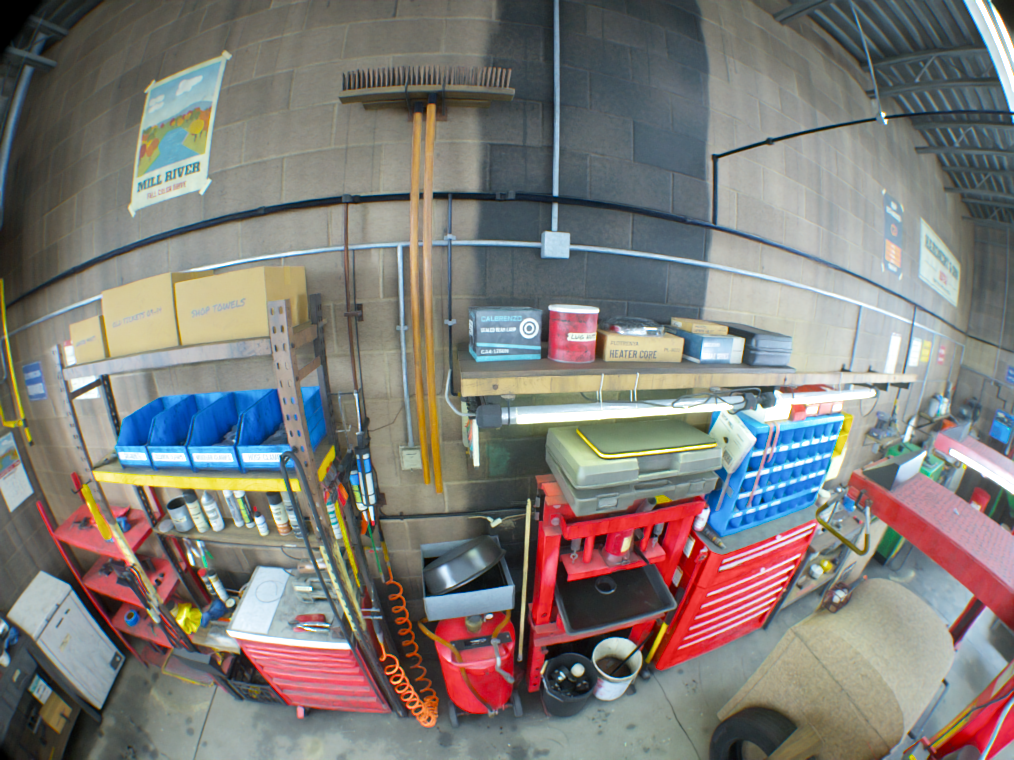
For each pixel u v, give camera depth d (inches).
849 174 55.21
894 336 77.83
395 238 47.20
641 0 36.68
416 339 48.62
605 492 46.05
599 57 41.24
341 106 38.03
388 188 44.36
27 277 25.26
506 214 48.96
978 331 91.98
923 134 51.83
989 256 71.47
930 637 23.28
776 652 45.00
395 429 57.12
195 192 36.53
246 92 32.65
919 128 48.91
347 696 55.40
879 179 57.02
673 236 54.47
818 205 56.90
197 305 30.69
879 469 37.36
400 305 49.93
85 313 35.42
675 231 54.21
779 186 54.02
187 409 43.38
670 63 42.59
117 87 20.71
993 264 69.81
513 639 59.89
